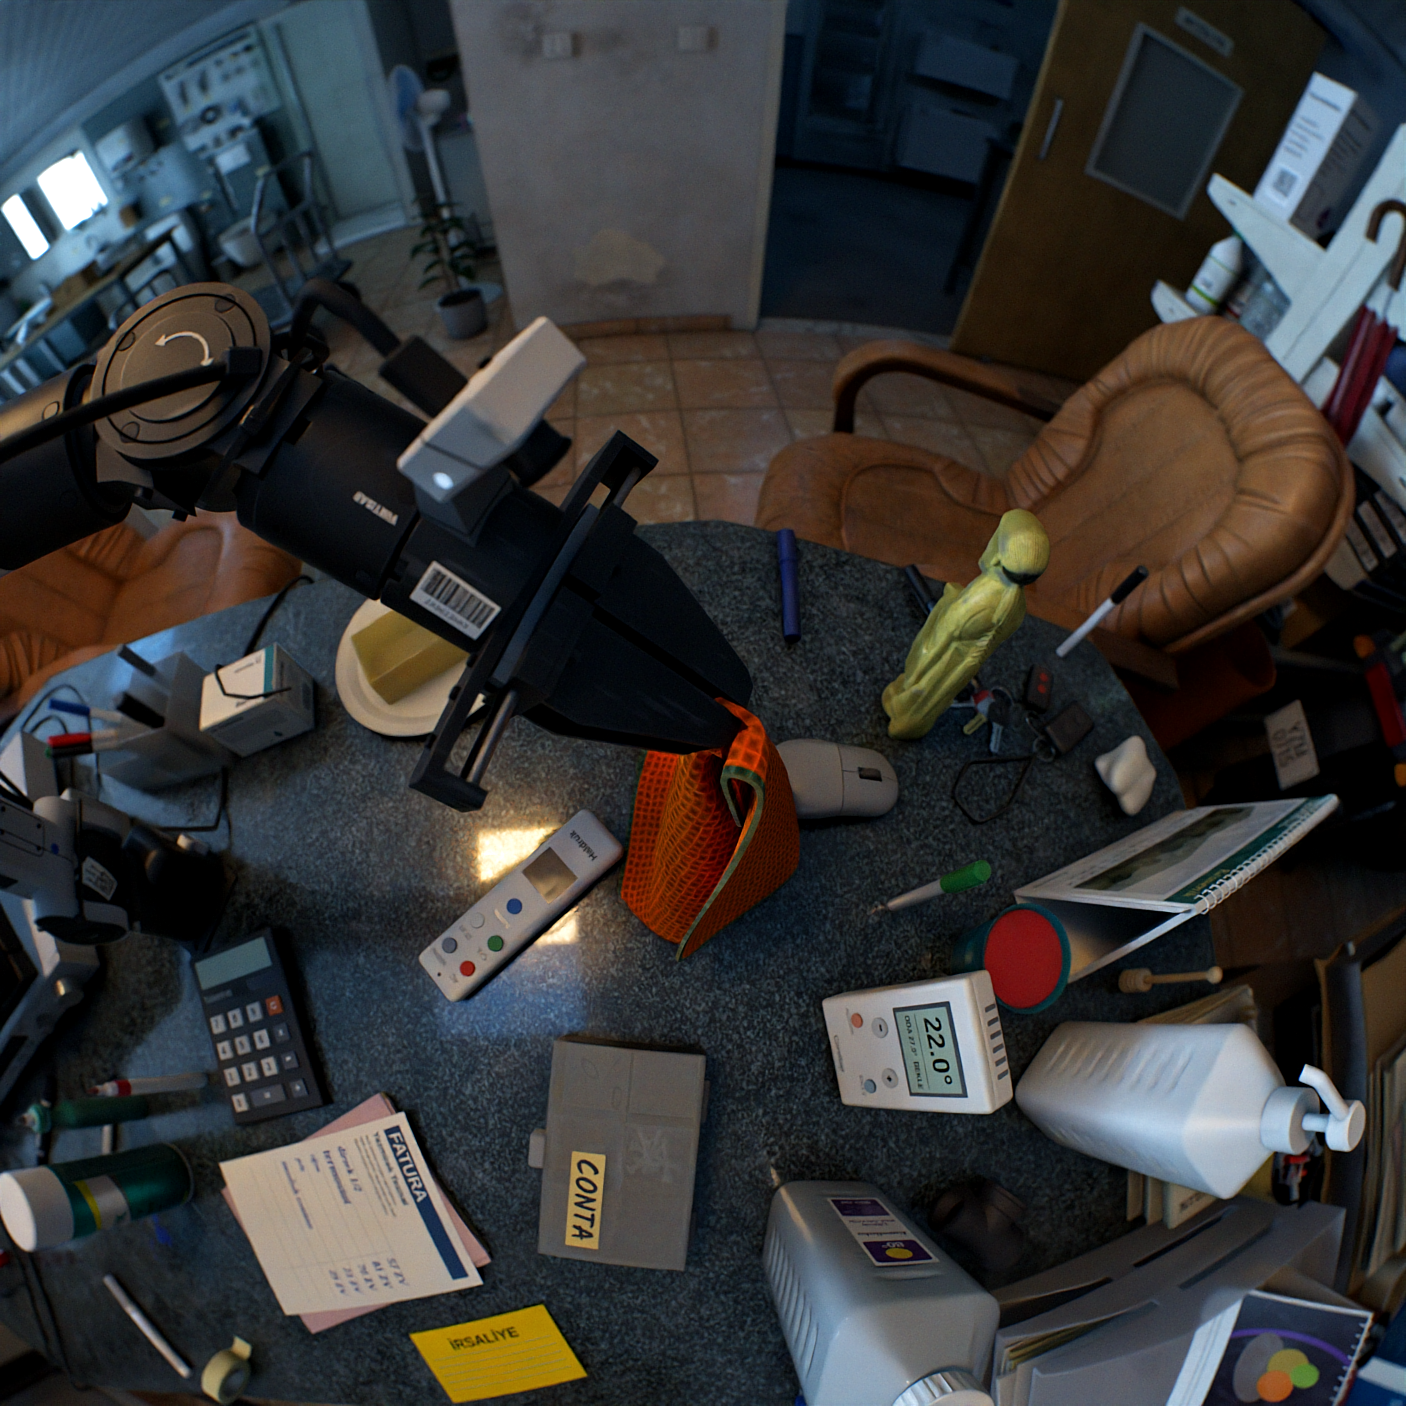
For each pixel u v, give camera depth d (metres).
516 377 0.095
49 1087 0.347
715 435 1.542
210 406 0.099
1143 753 0.413
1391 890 1.089
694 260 1.453
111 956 0.403
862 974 0.405
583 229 1.301
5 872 0.205
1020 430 1.609
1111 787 0.417
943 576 0.609
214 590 0.863
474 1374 0.308
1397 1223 0.196
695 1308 0.333
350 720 0.469
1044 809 0.440
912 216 2.389
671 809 0.286
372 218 2.506
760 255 1.431
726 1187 0.362
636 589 0.191
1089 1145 0.297
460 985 0.387
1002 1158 0.359
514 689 0.171
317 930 0.416
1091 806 0.440
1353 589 0.514
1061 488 0.787
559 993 0.404
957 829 0.436
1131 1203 0.333
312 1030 0.392
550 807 0.444
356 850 0.435
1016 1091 0.370
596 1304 0.334
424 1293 0.325
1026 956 0.344
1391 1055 0.284
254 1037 0.373
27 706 0.495
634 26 0.605
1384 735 0.493
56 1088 0.357
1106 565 0.667
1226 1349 0.170
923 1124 0.371
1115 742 0.458
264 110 1.371
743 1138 0.373
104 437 0.086
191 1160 0.352
